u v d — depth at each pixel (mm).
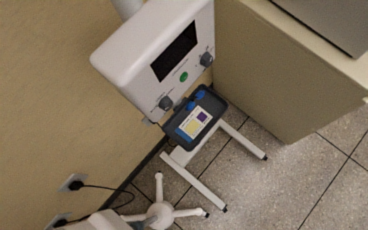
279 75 732
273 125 1104
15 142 458
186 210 1055
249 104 1098
